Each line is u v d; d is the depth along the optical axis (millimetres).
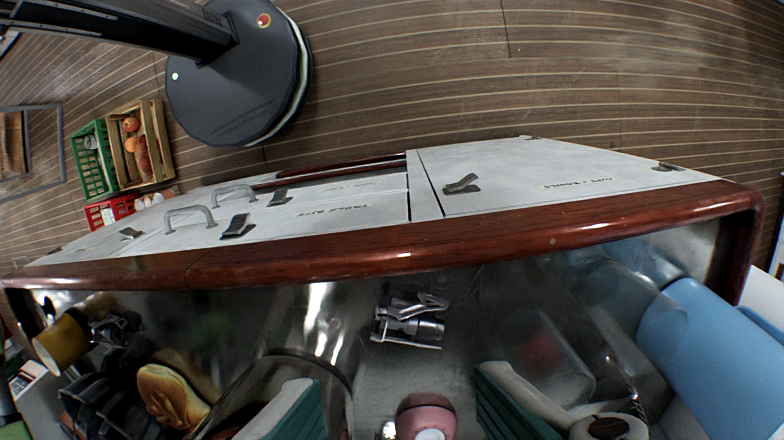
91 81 1065
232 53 802
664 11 850
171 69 817
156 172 1066
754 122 930
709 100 944
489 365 95
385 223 330
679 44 887
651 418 364
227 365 341
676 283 267
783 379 98
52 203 1306
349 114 1099
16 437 131
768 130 924
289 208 469
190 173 1198
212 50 762
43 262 405
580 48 960
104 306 334
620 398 340
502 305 289
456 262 239
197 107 857
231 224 382
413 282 285
